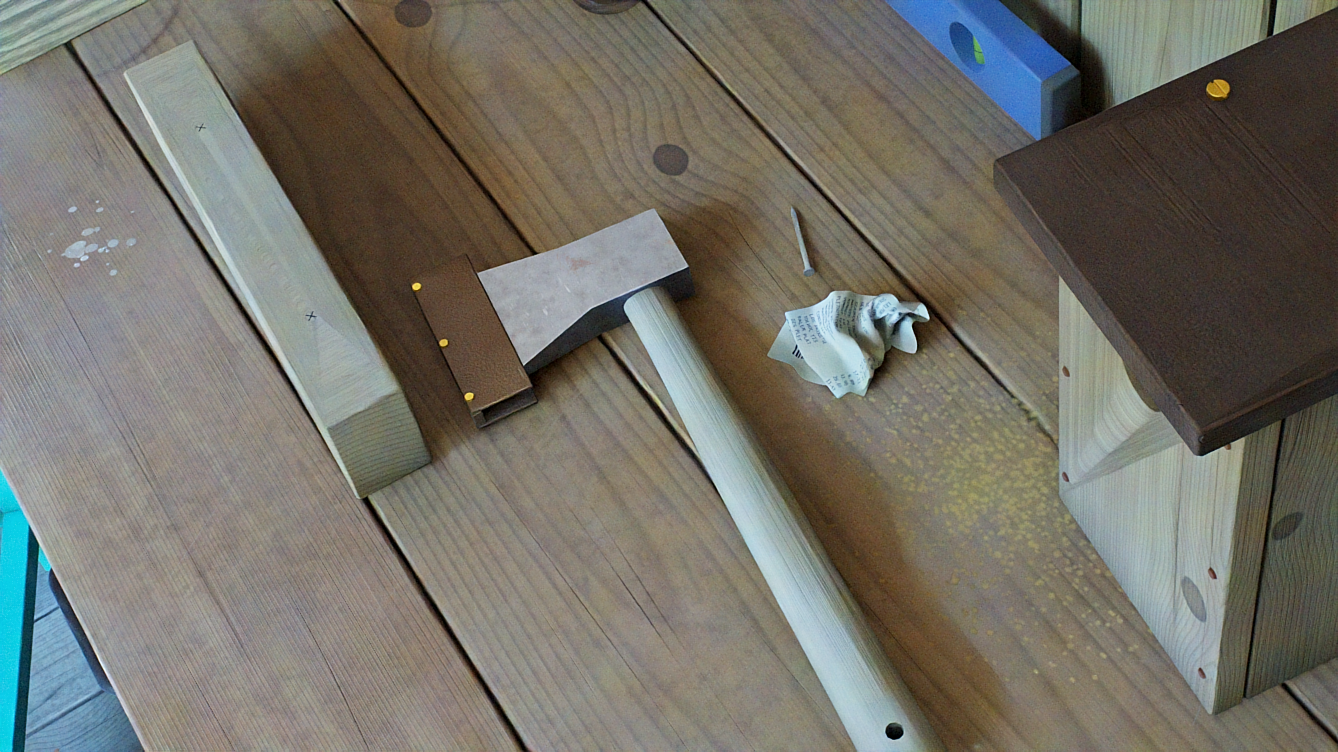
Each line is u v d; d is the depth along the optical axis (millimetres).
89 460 1172
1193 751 987
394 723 1050
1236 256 822
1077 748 995
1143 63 1155
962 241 1182
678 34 1311
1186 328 805
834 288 1174
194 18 1373
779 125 1252
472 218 1240
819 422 1122
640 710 1036
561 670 1055
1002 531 1068
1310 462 849
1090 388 956
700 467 1117
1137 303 815
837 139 1240
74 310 1238
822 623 1022
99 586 1122
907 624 1045
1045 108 1187
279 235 1159
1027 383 1120
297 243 1154
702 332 1168
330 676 1071
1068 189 853
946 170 1215
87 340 1223
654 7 1327
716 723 1027
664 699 1038
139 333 1221
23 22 1388
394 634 1080
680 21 1315
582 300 1162
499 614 1079
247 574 1114
